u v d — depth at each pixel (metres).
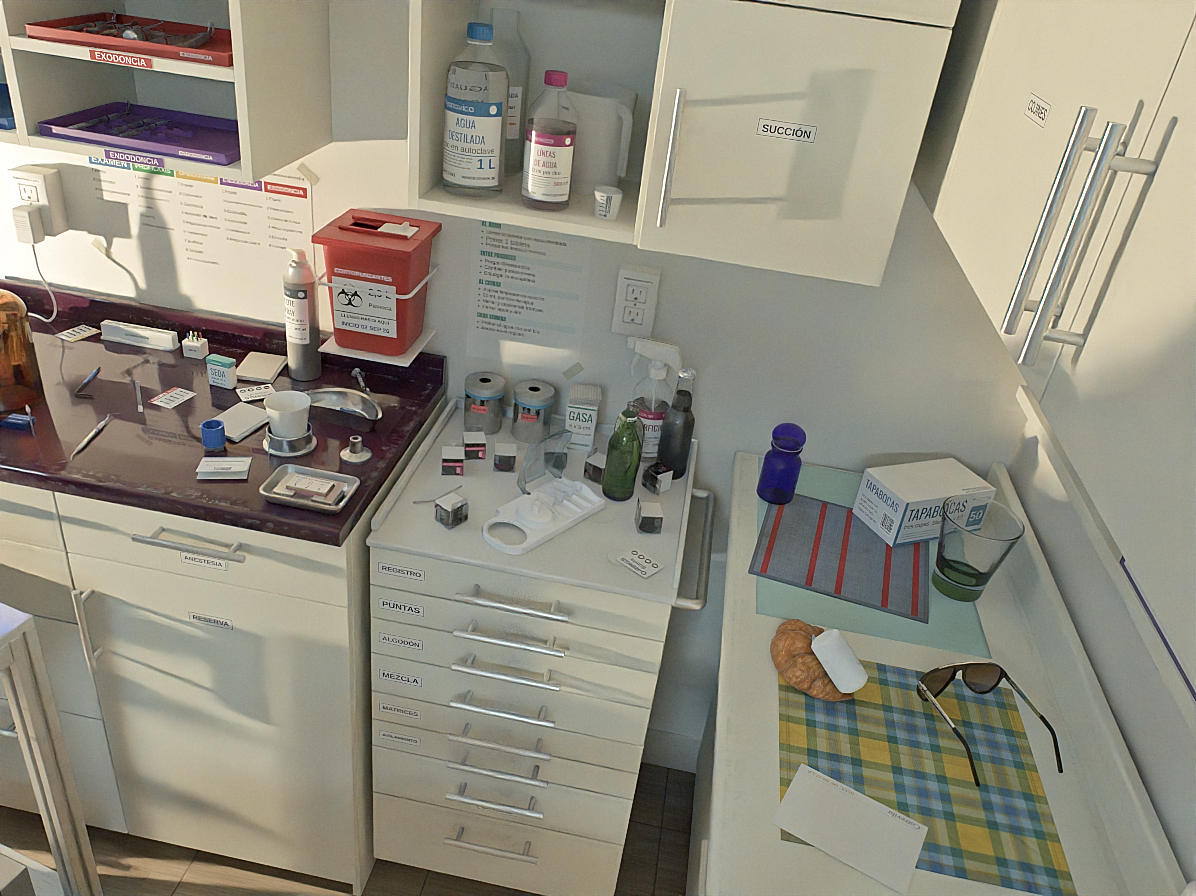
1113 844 1.034
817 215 1.203
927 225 1.478
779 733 1.125
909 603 1.371
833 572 1.415
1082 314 0.674
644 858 1.936
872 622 1.328
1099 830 1.055
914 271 1.516
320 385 1.664
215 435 1.427
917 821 1.035
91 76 1.454
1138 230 0.609
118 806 1.746
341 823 1.663
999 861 1.002
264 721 1.562
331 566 1.370
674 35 1.126
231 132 1.480
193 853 1.832
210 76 1.259
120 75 1.522
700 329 1.625
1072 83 0.778
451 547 1.384
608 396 1.717
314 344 1.645
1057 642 1.261
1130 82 0.663
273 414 1.423
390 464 1.486
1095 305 0.654
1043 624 1.315
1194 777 0.968
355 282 1.513
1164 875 0.932
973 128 1.068
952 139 1.159
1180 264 0.547
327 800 1.638
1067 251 0.633
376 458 1.478
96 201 1.690
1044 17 0.883
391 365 1.719
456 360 1.732
